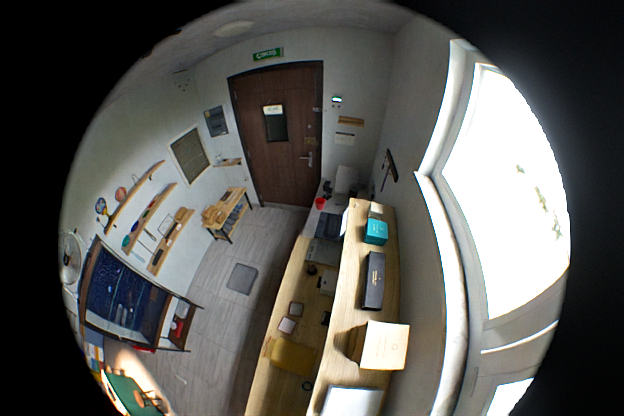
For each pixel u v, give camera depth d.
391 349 0.289
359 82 0.878
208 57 0.531
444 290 0.278
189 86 0.767
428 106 0.347
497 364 0.077
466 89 0.135
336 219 1.524
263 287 1.949
